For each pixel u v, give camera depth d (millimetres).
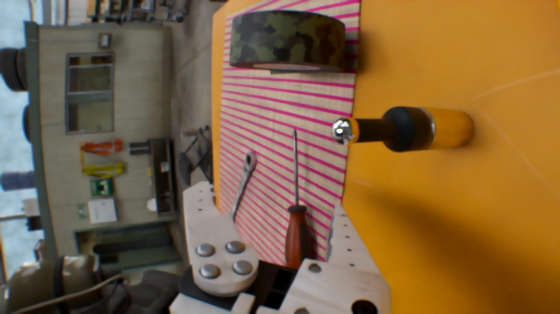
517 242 120
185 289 82
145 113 4792
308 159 273
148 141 4567
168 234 6139
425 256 173
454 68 148
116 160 4566
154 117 4887
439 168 163
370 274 93
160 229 6417
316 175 264
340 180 238
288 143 300
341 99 230
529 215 115
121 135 4587
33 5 5954
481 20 128
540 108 108
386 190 200
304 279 89
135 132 4721
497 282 128
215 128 495
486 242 136
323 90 247
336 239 123
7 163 5942
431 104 164
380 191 205
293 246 261
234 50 190
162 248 5826
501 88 125
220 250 92
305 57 175
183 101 4093
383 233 204
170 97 5005
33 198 3959
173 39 4733
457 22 141
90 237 6571
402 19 174
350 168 229
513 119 121
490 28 124
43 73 3713
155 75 4822
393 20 180
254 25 174
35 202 3888
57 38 3768
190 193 146
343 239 124
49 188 3903
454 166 154
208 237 97
